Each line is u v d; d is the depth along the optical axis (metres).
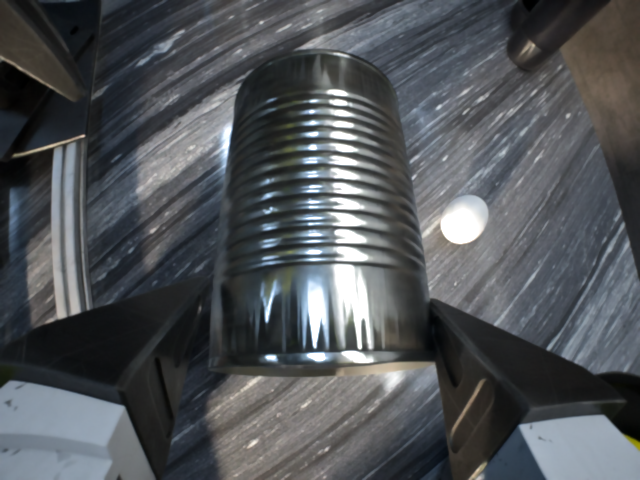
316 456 0.305
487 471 0.056
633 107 0.355
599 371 0.353
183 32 0.369
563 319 0.359
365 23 0.398
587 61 0.401
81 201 0.311
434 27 0.411
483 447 0.060
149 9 0.372
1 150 0.276
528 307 0.355
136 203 0.329
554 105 0.415
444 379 0.086
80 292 0.284
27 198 0.314
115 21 0.364
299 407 0.313
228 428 0.302
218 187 0.341
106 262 0.315
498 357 0.069
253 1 0.388
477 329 0.086
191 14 0.376
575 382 0.057
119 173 0.332
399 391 0.325
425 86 0.389
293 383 0.317
